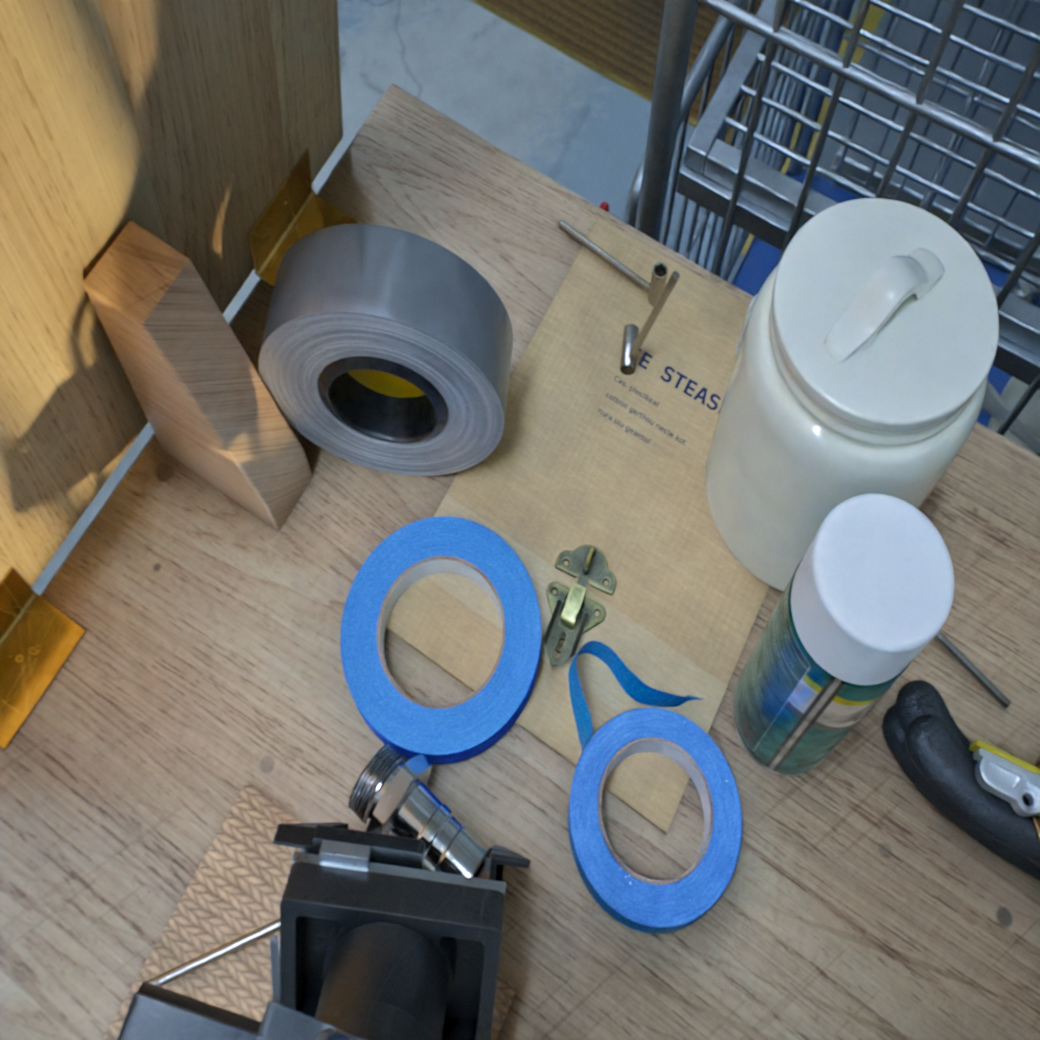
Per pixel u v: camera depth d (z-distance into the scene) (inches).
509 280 28.03
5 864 22.67
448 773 23.27
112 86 18.81
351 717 23.74
